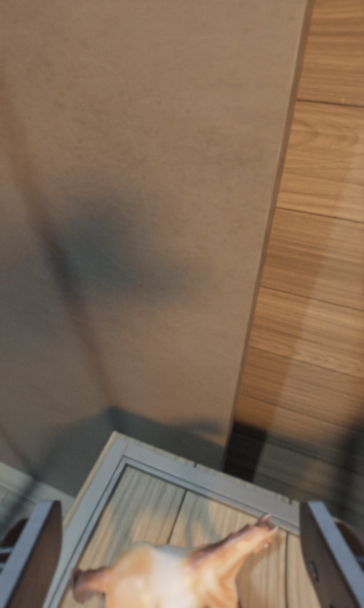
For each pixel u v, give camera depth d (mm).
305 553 125
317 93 449
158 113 387
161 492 553
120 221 484
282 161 410
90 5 352
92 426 839
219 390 598
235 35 322
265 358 725
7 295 678
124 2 340
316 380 707
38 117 444
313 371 697
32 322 696
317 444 809
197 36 333
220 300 494
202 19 324
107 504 539
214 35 328
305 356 684
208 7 318
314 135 477
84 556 490
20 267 618
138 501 543
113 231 498
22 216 549
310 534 119
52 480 1162
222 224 430
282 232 567
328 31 412
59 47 387
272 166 373
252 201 401
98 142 432
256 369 751
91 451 918
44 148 466
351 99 439
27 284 636
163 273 506
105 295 576
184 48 343
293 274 600
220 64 339
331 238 543
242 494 540
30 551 108
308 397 740
